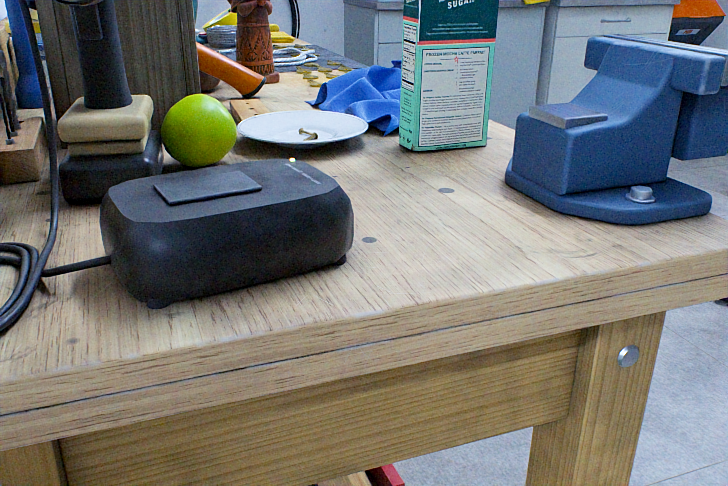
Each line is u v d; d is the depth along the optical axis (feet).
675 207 1.703
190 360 1.171
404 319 1.303
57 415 1.124
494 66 10.632
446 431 1.770
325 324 1.243
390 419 1.682
